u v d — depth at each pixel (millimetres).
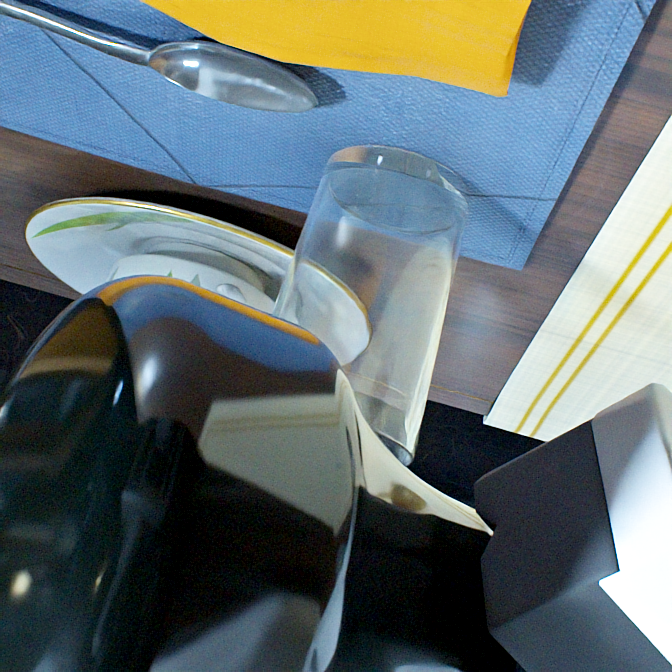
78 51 572
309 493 89
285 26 477
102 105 610
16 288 2662
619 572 91
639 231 586
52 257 756
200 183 651
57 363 97
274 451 89
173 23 532
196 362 91
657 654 96
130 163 653
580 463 101
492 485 105
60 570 84
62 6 543
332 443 92
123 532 84
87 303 102
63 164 685
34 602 85
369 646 91
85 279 778
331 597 87
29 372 100
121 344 93
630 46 463
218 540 85
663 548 90
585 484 99
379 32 470
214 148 619
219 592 84
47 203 692
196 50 538
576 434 103
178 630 83
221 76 550
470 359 779
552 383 775
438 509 105
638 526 93
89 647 82
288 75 524
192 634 83
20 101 628
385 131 565
